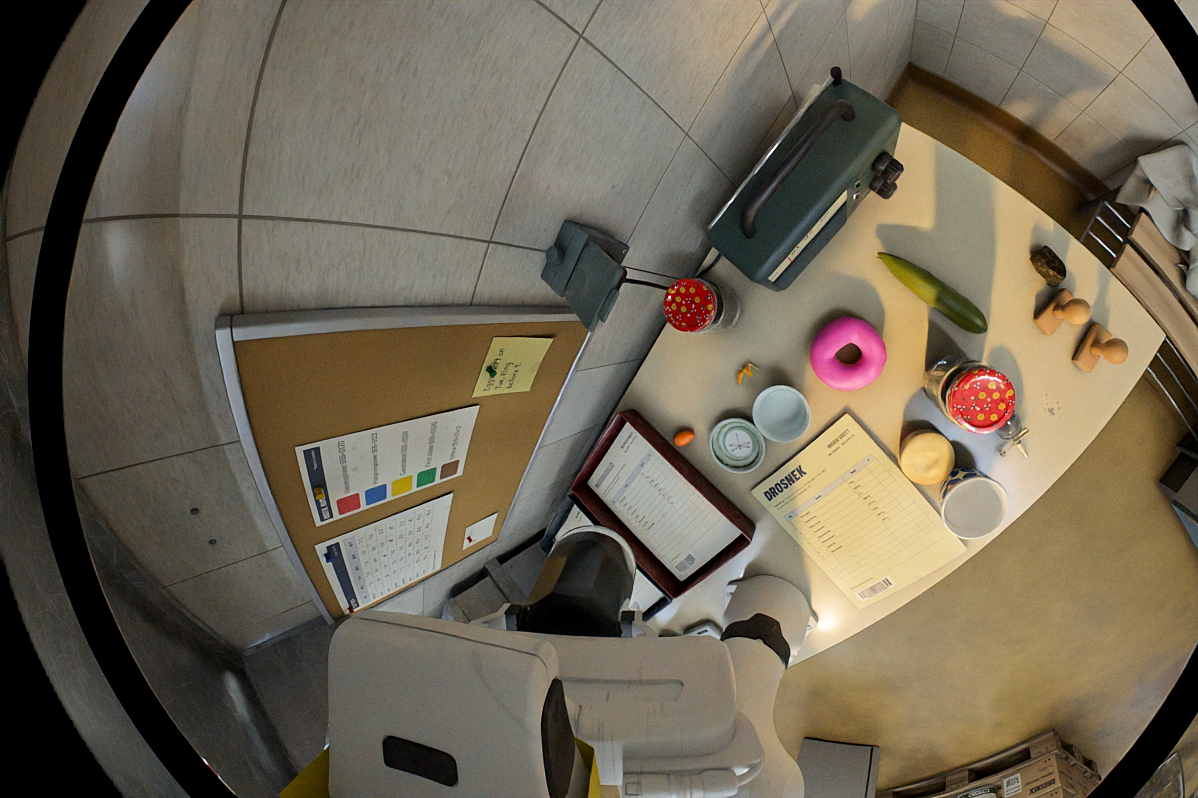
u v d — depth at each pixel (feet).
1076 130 1.519
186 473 0.461
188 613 0.483
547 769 0.167
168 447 0.399
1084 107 1.269
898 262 1.236
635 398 2.131
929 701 3.279
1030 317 1.035
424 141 0.613
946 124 2.596
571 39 0.672
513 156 0.814
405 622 0.220
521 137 0.791
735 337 1.749
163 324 0.323
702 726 0.328
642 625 0.620
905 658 3.487
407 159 0.611
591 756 0.233
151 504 0.366
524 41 0.602
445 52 0.505
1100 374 0.877
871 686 3.760
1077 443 0.956
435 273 0.869
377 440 0.976
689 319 1.409
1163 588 1.455
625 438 2.144
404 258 0.765
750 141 1.596
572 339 1.544
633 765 0.293
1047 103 1.571
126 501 0.288
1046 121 1.740
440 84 0.549
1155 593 1.527
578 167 1.002
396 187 0.634
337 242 0.597
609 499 2.304
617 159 1.093
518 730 0.172
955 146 2.607
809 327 1.553
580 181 1.048
